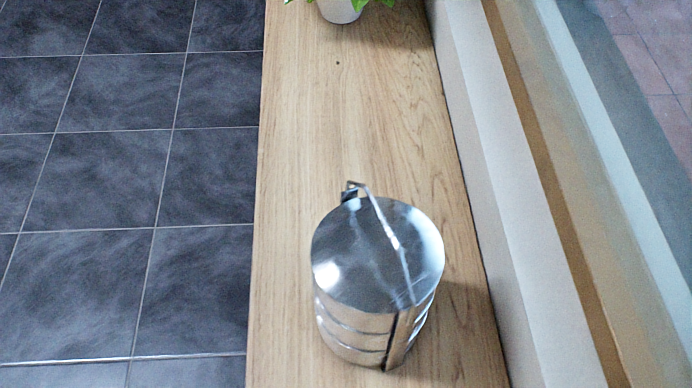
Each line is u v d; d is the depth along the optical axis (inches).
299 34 40.72
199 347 46.49
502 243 26.47
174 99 64.01
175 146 59.74
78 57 68.18
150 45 69.69
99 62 67.67
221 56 68.60
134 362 45.67
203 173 57.58
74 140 60.08
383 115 35.89
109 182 56.73
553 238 25.86
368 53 39.53
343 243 21.67
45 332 47.12
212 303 48.88
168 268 50.90
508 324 26.03
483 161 29.11
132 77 66.15
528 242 25.71
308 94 36.96
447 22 36.03
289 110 36.06
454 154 33.97
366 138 34.68
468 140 31.93
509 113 30.69
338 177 32.80
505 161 28.62
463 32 34.90
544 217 26.56
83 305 48.63
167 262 51.28
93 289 49.56
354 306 20.32
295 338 26.86
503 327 26.79
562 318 23.48
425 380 25.72
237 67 67.42
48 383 44.57
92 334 47.06
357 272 20.91
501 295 26.92
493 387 25.57
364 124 35.39
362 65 38.76
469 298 28.23
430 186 32.48
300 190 32.20
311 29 41.08
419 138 34.73
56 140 60.05
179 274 50.55
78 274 50.43
